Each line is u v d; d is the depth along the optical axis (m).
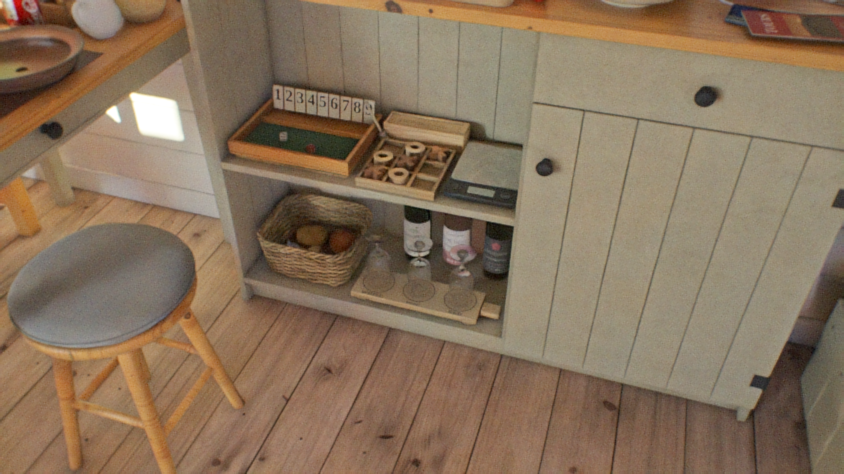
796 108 1.162
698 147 1.255
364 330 1.864
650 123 1.255
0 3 1.519
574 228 1.441
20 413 1.651
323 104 1.759
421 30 1.626
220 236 2.165
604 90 1.245
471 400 1.690
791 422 1.648
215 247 2.124
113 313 1.214
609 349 1.611
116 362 1.559
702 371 1.565
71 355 1.208
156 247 1.352
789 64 1.111
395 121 1.729
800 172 1.225
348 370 1.759
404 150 1.669
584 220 1.422
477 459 1.565
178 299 1.273
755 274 1.375
